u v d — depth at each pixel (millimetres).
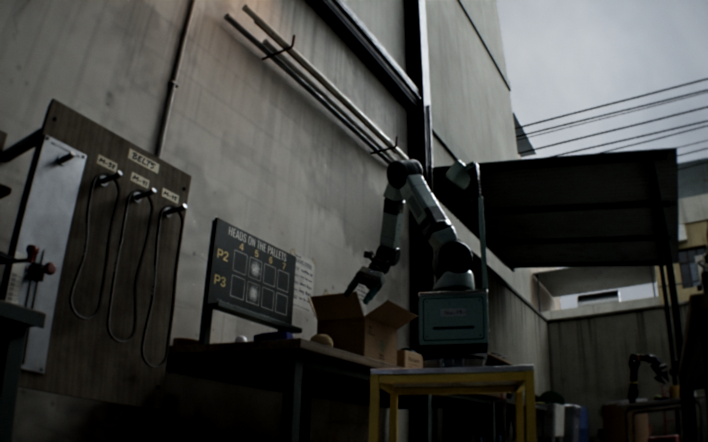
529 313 7344
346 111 3689
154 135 2193
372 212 3765
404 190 1932
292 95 3148
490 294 5848
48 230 1397
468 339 1576
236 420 2318
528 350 7003
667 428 6861
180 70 2379
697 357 934
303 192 3083
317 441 2790
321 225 3186
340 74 3707
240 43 2794
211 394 2223
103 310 1520
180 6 2430
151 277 1700
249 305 2116
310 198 3134
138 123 2126
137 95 2139
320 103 3409
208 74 2542
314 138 3279
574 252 6010
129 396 1538
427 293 1650
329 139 3430
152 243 1728
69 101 1845
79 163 1519
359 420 3177
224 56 2665
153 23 2265
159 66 2268
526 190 4660
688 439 1596
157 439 1934
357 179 3659
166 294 1742
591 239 5479
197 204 2353
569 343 8058
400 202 2018
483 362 1626
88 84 1929
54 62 1802
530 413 1391
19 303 1284
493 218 5417
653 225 4898
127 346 1570
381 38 4451
